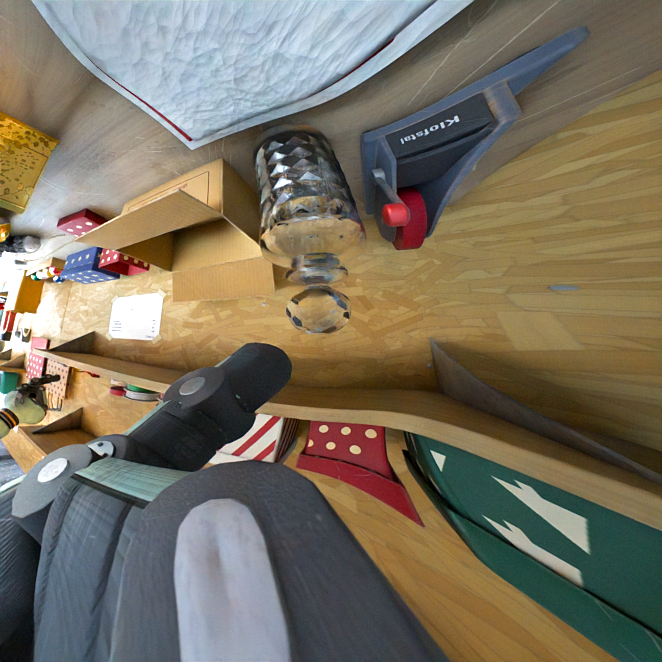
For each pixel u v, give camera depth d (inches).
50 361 34.56
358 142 8.00
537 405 7.87
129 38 5.17
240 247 15.35
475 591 8.13
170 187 13.23
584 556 5.30
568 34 5.54
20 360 44.53
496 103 5.56
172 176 13.15
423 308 10.44
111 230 11.93
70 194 15.61
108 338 28.89
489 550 5.64
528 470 4.85
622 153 8.98
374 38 4.98
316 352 14.41
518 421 6.16
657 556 5.09
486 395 6.64
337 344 13.67
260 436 9.80
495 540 5.60
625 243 8.20
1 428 15.97
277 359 3.08
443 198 6.69
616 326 7.76
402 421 5.87
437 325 9.72
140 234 12.53
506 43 5.65
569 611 5.33
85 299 35.35
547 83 6.40
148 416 2.82
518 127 7.24
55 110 8.31
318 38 4.93
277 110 7.13
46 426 24.22
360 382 11.84
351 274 14.27
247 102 7.01
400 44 5.09
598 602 5.22
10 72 6.51
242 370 3.03
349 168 9.85
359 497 9.55
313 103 6.42
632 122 9.23
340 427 8.10
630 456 6.05
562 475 4.73
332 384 12.99
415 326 10.53
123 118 8.99
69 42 5.38
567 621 5.35
